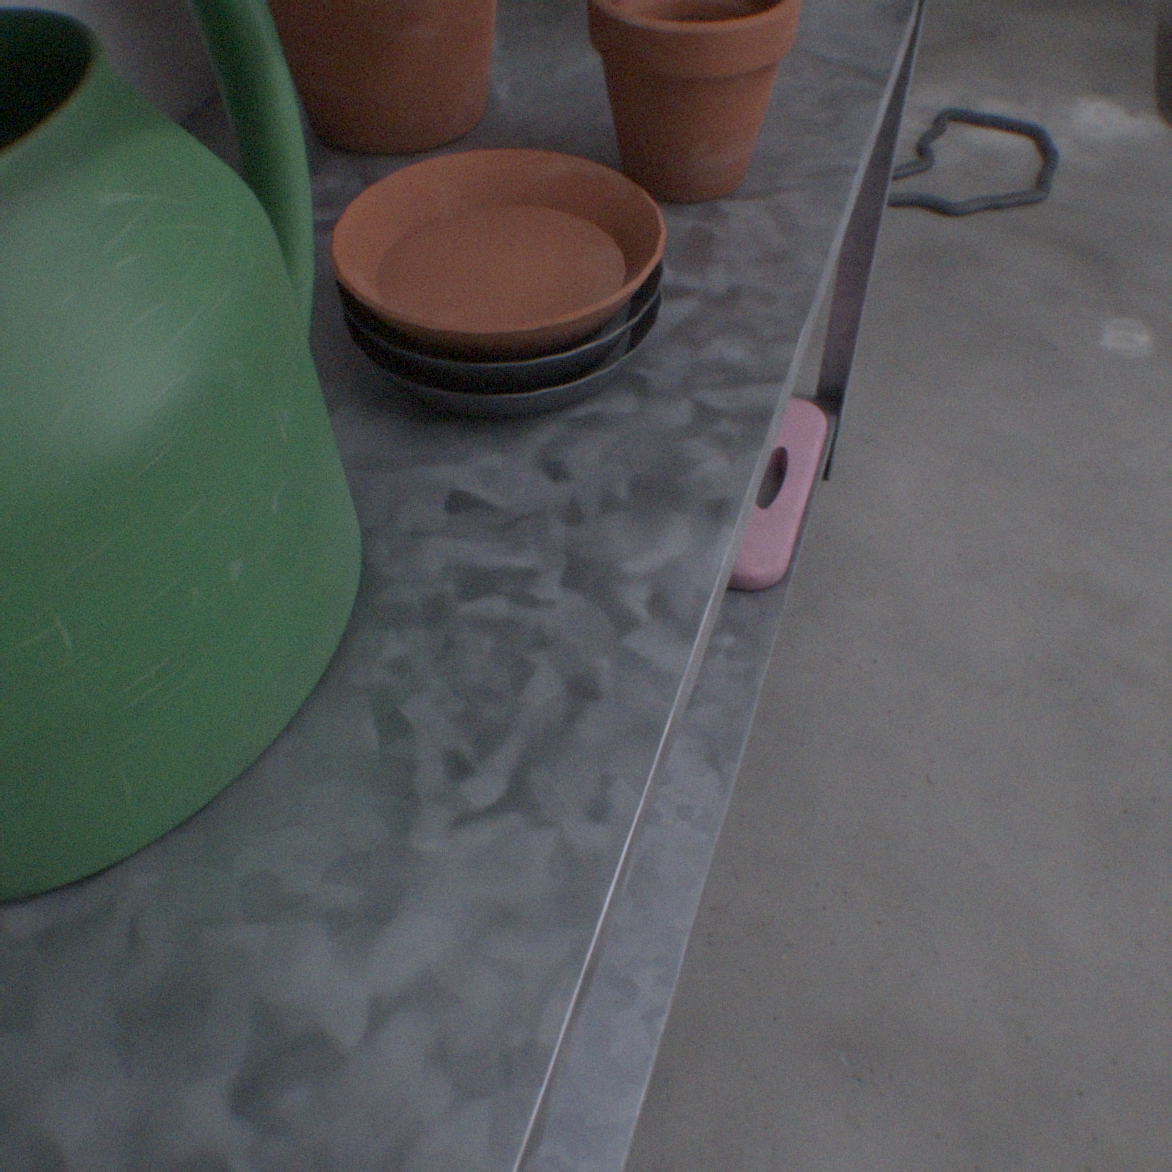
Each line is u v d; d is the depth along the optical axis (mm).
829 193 624
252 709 364
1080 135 1693
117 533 286
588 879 351
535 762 380
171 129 312
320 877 353
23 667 286
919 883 888
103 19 624
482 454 484
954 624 1064
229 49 366
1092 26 1952
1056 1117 771
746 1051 804
